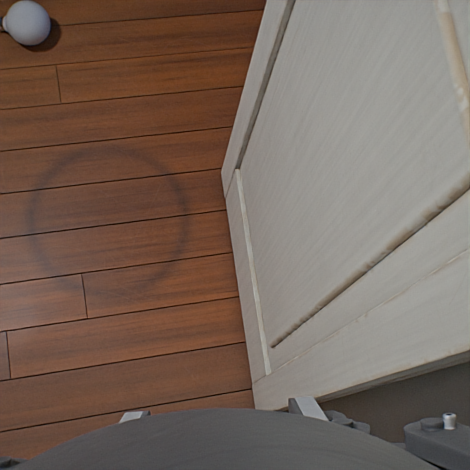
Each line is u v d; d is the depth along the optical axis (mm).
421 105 438
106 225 1256
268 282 976
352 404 980
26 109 1290
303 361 807
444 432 141
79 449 58
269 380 1030
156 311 1224
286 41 766
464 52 390
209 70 1359
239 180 1135
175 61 1355
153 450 52
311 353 767
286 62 752
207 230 1275
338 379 674
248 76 947
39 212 1243
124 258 1241
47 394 1164
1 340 1177
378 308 544
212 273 1255
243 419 60
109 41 1347
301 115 716
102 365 1188
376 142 519
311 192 709
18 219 1234
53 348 1185
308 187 718
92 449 56
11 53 1314
